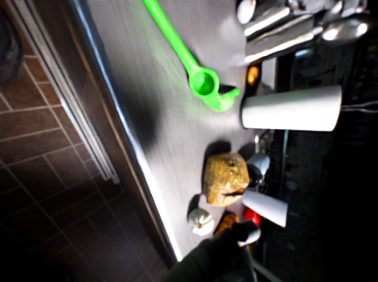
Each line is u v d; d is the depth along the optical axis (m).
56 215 0.749
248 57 0.419
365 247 1.740
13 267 0.651
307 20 0.303
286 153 2.266
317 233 2.007
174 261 0.483
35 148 0.662
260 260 1.800
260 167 0.444
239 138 0.469
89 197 0.860
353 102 1.618
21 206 0.648
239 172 0.297
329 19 0.336
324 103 0.294
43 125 0.674
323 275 1.582
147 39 0.175
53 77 0.679
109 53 0.144
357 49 1.569
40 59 0.637
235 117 0.422
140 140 0.183
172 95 0.217
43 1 0.362
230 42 0.344
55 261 0.768
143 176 0.201
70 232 0.805
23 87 0.614
